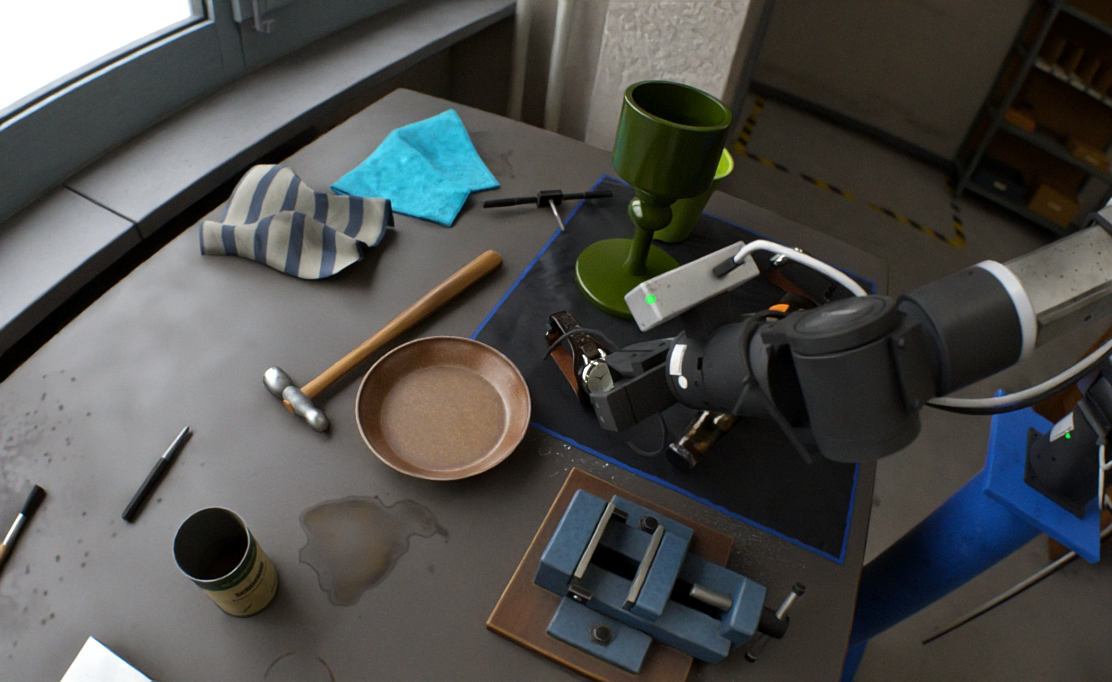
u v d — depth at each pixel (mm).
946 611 1284
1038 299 250
